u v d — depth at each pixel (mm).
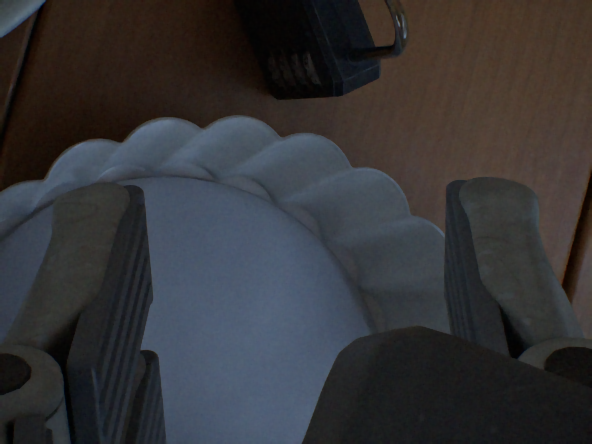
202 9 385
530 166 425
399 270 391
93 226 226
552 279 214
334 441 88
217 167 382
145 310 238
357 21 357
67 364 199
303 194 386
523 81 423
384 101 406
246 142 365
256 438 392
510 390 85
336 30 355
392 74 407
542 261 217
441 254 378
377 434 84
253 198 389
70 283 213
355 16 357
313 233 396
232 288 388
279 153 372
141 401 241
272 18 371
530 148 425
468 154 417
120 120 378
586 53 431
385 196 374
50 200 370
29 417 189
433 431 84
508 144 422
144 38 379
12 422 189
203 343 385
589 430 85
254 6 377
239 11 386
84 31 373
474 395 84
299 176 379
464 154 416
